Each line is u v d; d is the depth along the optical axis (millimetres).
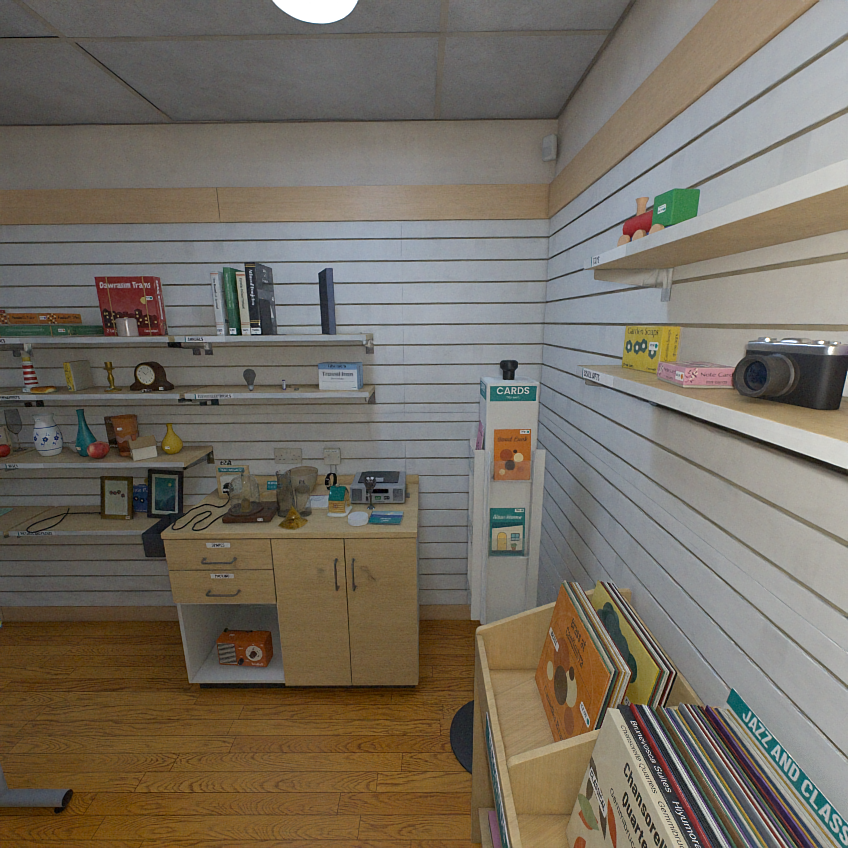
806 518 675
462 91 1708
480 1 1228
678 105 984
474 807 1412
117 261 2083
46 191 2002
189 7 1238
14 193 2004
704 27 892
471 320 2139
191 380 2216
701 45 902
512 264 2077
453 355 2179
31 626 2512
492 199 1999
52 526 2126
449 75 1596
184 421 2267
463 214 2015
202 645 2095
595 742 861
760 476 767
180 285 2119
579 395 1657
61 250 2073
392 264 2079
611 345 1372
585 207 1582
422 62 1515
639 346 984
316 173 2005
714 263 884
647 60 1174
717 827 612
